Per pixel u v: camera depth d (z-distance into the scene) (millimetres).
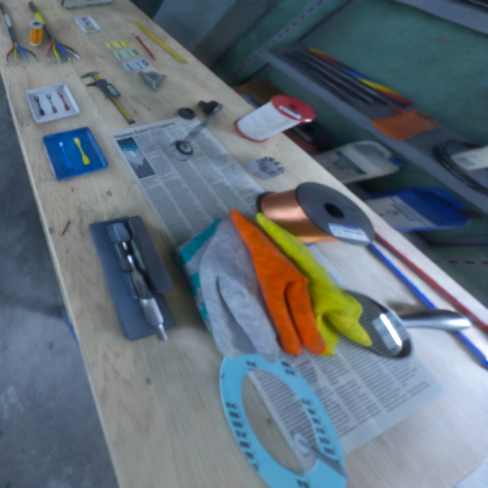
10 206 1227
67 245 372
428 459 248
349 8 1141
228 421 262
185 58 689
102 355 294
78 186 435
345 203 347
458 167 811
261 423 262
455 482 240
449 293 333
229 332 274
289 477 238
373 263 362
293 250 310
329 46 1237
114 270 337
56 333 918
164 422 261
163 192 429
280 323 269
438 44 942
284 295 280
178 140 467
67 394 819
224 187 436
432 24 945
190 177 448
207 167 462
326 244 378
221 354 296
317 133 1245
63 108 553
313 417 263
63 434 764
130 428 258
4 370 853
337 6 1180
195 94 593
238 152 486
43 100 569
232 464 245
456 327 299
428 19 951
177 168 460
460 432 260
